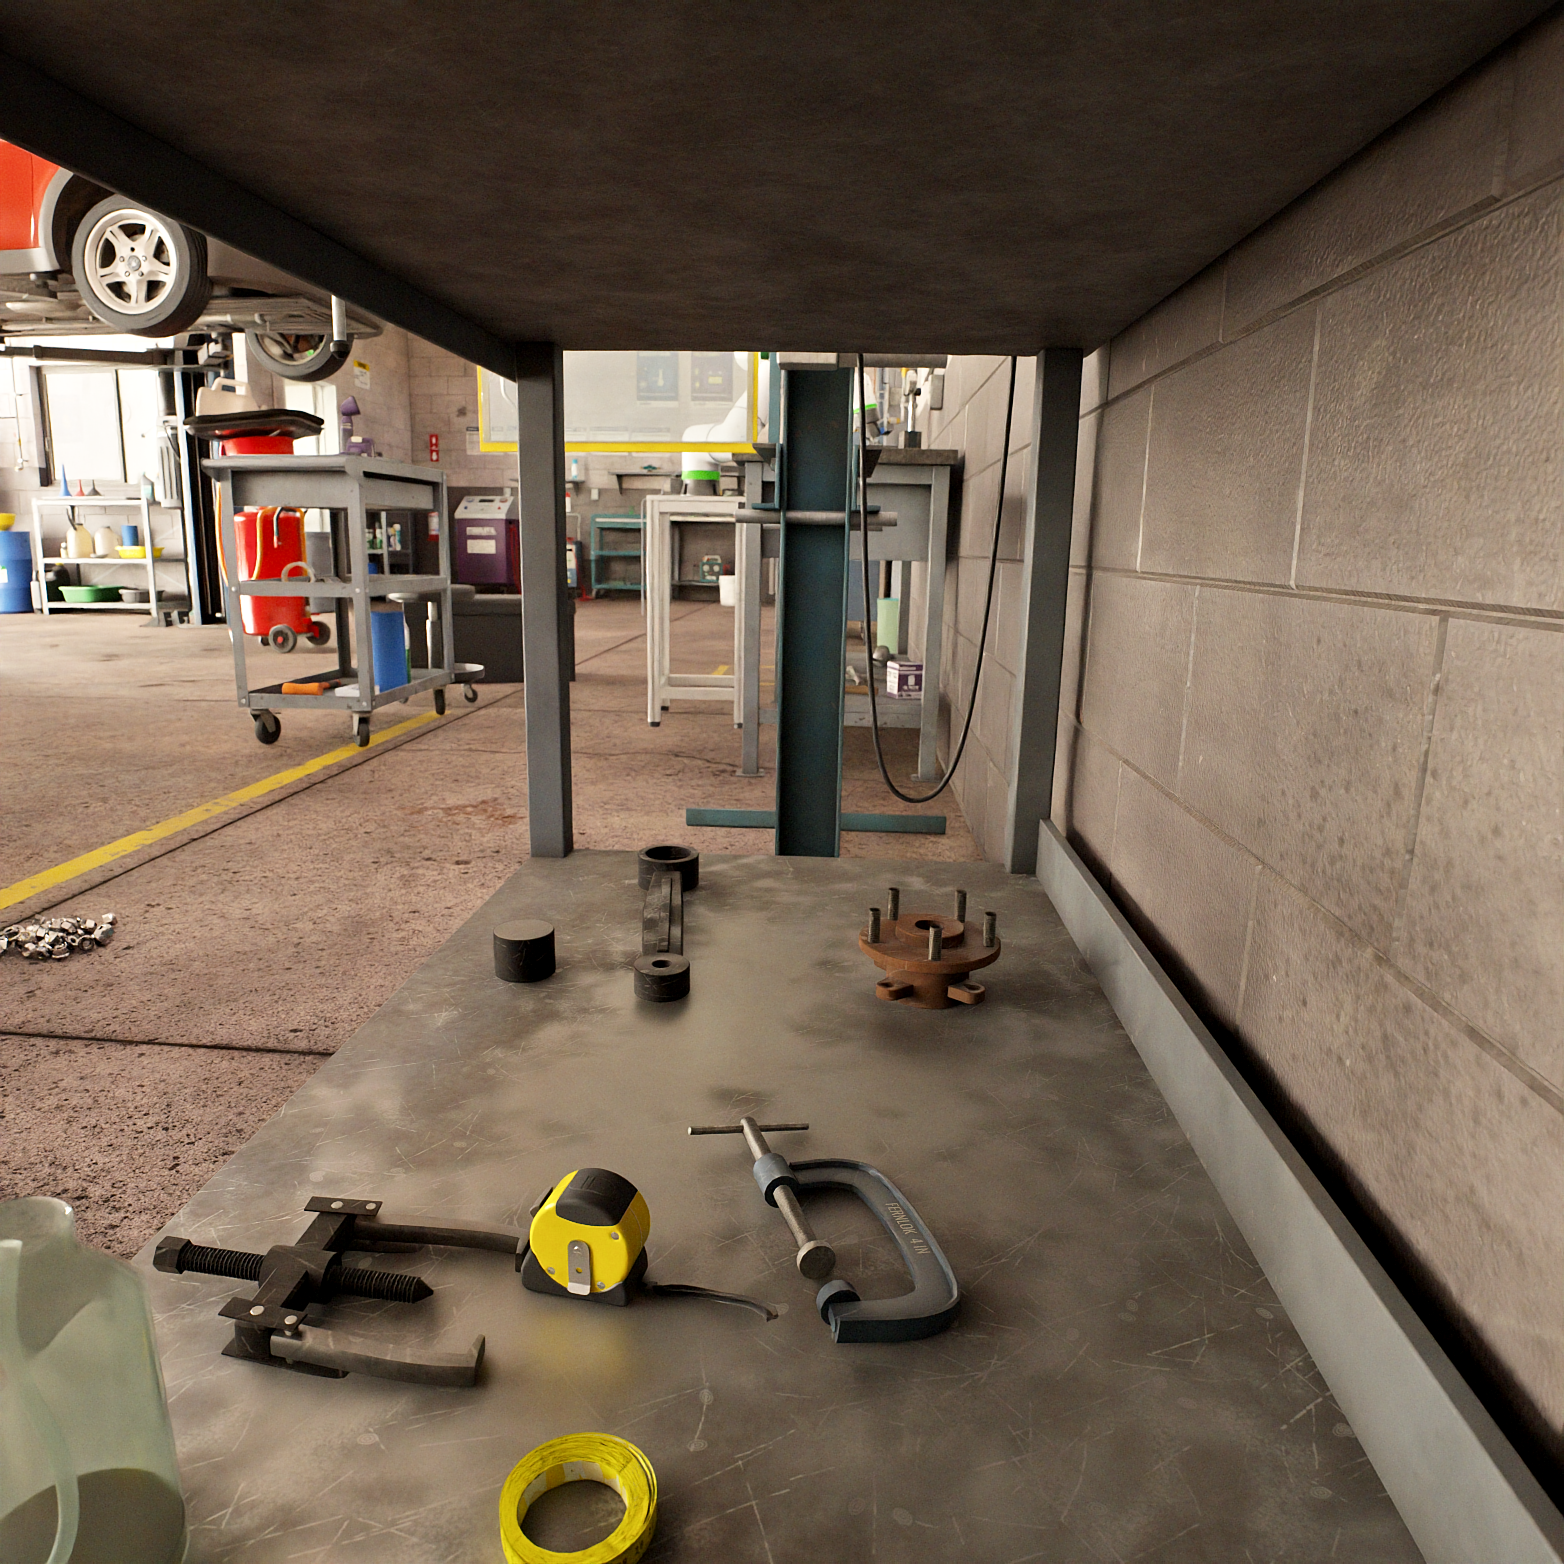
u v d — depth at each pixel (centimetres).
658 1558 44.3
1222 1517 46.5
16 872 202.0
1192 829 92.7
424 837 233.0
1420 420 56.7
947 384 334.0
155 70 53.1
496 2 46.6
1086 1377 54.9
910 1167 74.0
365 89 56.0
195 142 63.4
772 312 111.7
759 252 88.4
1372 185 62.1
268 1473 47.7
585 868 140.3
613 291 103.3
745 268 93.7
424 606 465.1
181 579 885.3
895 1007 100.0
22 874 200.9
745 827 246.6
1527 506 47.3
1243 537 82.7
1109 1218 68.5
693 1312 59.4
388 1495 46.9
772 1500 47.3
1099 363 131.7
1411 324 57.6
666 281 99.0
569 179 70.7
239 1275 58.8
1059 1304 60.5
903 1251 63.9
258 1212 66.9
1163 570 103.5
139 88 55.2
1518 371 48.0
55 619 808.6
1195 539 94.2
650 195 73.9
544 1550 43.1
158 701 414.3
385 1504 46.4
